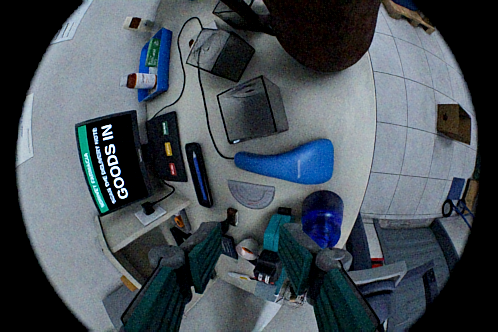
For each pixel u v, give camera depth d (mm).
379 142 754
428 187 516
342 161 202
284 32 98
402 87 504
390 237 712
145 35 314
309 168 183
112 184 278
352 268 281
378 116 706
